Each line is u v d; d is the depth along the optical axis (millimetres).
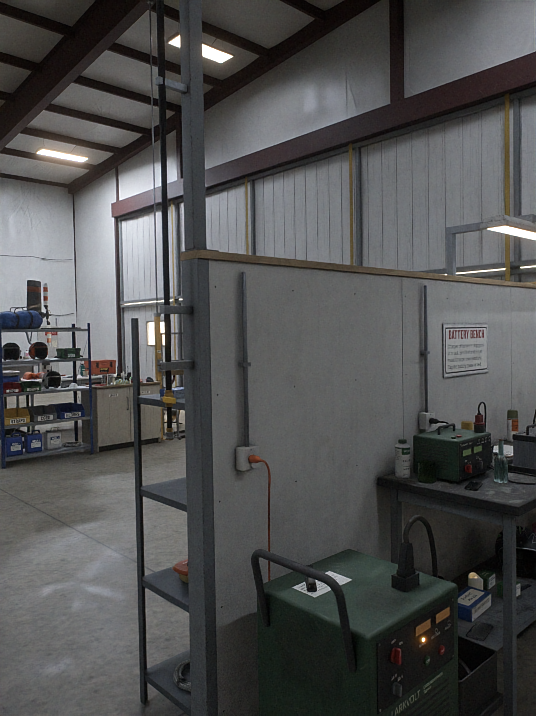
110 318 17524
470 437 2753
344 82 10743
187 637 3148
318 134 10951
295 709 1960
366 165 10441
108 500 5780
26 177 18014
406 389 3012
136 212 16116
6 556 4353
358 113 10548
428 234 9575
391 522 2839
